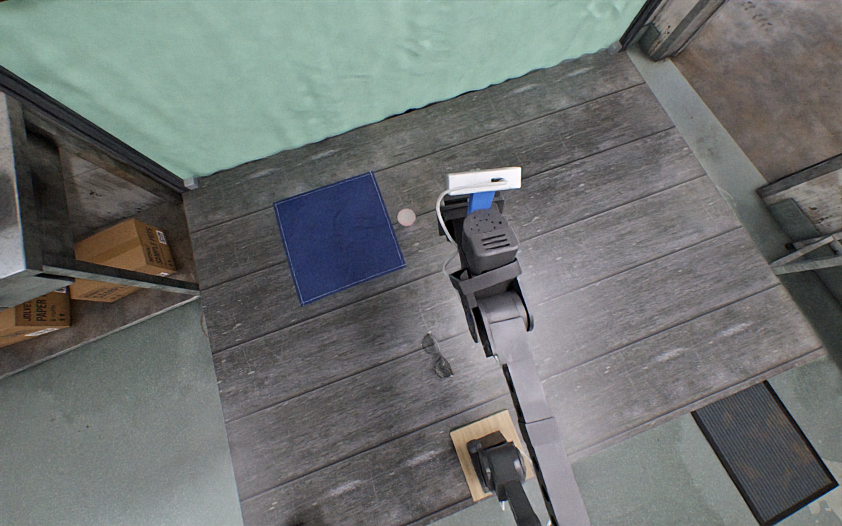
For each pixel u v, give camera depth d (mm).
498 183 334
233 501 1389
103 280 983
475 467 714
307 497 770
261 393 831
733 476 1387
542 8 845
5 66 554
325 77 808
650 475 1397
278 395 830
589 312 875
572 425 804
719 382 826
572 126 1026
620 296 885
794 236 1638
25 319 1238
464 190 373
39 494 1404
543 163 993
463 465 773
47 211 911
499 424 795
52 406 1496
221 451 1439
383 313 880
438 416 813
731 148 1803
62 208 960
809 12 2047
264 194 977
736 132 1829
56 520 1378
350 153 1010
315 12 656
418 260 918
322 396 828
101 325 1393
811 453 1406
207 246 936
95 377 1526
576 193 966
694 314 870
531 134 1020
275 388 834
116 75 632
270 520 759
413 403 821
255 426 811
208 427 1465
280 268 916
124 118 722
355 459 790
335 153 1010
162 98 711
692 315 870
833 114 1852
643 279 897
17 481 1418
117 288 1338
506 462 611
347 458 791
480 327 397
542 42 977
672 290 888
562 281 898
